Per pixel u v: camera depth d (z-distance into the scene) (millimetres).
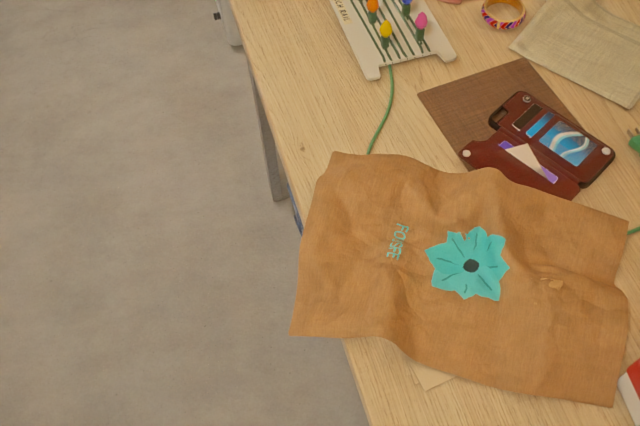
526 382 658
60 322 1683
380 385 680
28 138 2028
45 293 1731
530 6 986
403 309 701
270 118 885
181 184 1906
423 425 656
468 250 755
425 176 805
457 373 678
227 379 1584
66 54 2226
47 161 1974
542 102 867
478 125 861
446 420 658
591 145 820
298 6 1005
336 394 1554
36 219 1861
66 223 1849
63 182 1928
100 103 2094
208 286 1723
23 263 1783
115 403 1562
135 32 2270
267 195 1872
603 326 660
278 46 959
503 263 712
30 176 1946
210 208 1856
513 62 921
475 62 925
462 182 798
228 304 1692
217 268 1751
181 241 1801
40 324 1682
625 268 741
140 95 2105
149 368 1607
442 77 912
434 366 683
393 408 667
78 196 1898
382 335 669
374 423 660
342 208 784
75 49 2238
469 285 726
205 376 1591
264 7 1007
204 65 2166
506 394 669
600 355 656
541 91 889
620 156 826
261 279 1728
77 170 1950
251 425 1522
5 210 1882
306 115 884
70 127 2044
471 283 727
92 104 2093
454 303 713
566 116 864
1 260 1791
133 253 1786
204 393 1568
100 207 1874
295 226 1812
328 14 992
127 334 1658
